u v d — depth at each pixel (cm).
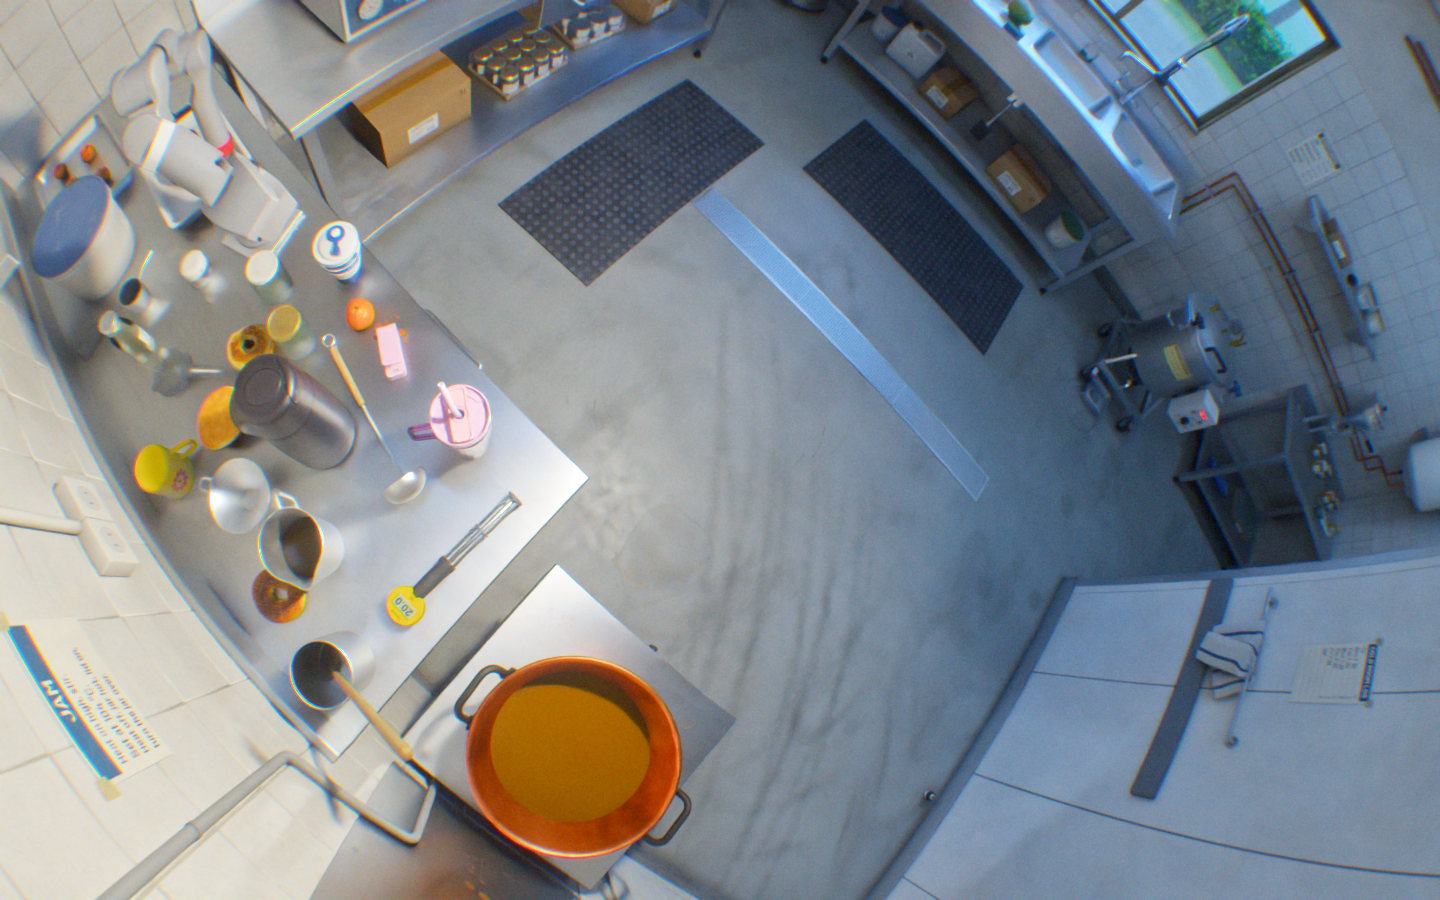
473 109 176.7
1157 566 292.2
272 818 49.5
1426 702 73.0
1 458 35.9
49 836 16.7
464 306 185.7
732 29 249.8
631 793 105.0
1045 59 224.4
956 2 194.8
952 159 284.6
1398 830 59.5
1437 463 165.2
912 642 223.5
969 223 278.1
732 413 213.1
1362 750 85.4
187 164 44.6
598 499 191.5
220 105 87.1
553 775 100.6
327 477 89.8
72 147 67.3
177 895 26.3
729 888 181.4
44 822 17.2
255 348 84.9
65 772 23.4
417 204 167.6
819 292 235.4
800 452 220.0
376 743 95.1
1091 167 214.5
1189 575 192.7
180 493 76.5
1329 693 107.1
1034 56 194.5
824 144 253.2
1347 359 211.3
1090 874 136.3
